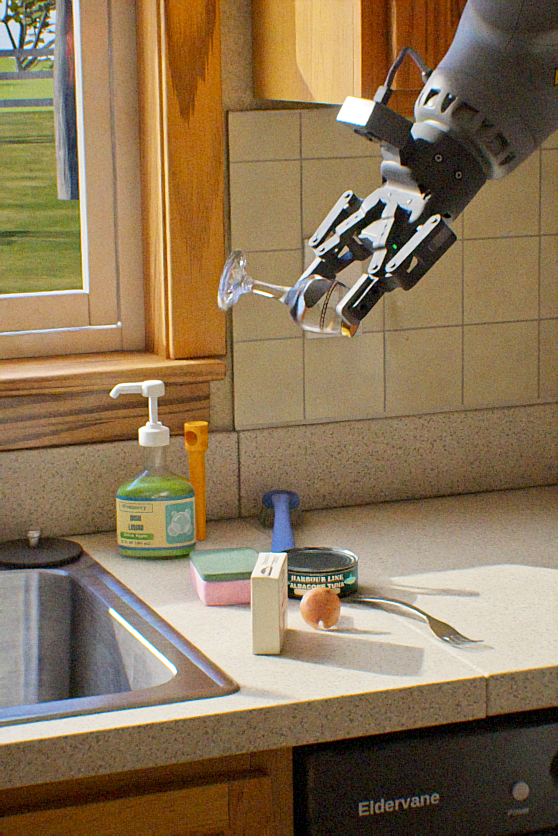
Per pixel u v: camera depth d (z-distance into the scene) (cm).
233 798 167.0
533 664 174.8
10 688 208.5
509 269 236.8
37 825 161.3
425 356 234.8
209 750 163.9
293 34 209.7
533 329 239.2
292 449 229.5
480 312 236.4
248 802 167.6
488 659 176.4
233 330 225.8
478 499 236.0
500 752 176.0
